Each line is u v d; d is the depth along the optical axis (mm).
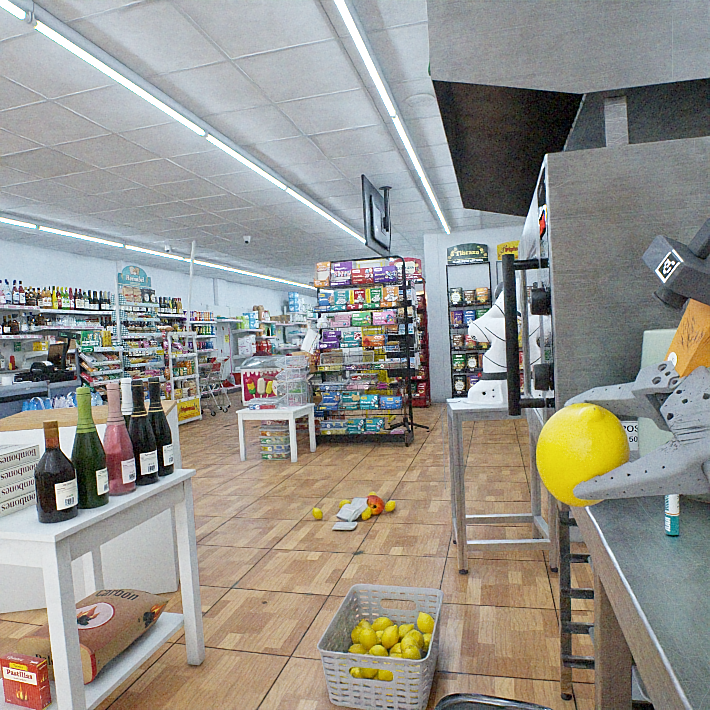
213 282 12321
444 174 5217
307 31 2640
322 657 1550
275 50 2791
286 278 13252
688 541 408
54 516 1292
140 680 1715
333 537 2926
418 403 7866
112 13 2378
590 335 736
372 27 2632
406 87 3318
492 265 8077
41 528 1259
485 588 2238
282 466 4665
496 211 1578
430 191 5520
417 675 1476
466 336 7982
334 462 4714
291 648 1871
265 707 1562
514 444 5035
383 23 2602
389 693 1505
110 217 6151
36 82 2946
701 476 275
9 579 2197
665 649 273
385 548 2733
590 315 734
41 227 6103
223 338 12214
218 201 5759
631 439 728
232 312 12815
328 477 4212
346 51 2842
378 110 3644
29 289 7102
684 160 695
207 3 2362
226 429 6866
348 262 5444
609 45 710
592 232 728
